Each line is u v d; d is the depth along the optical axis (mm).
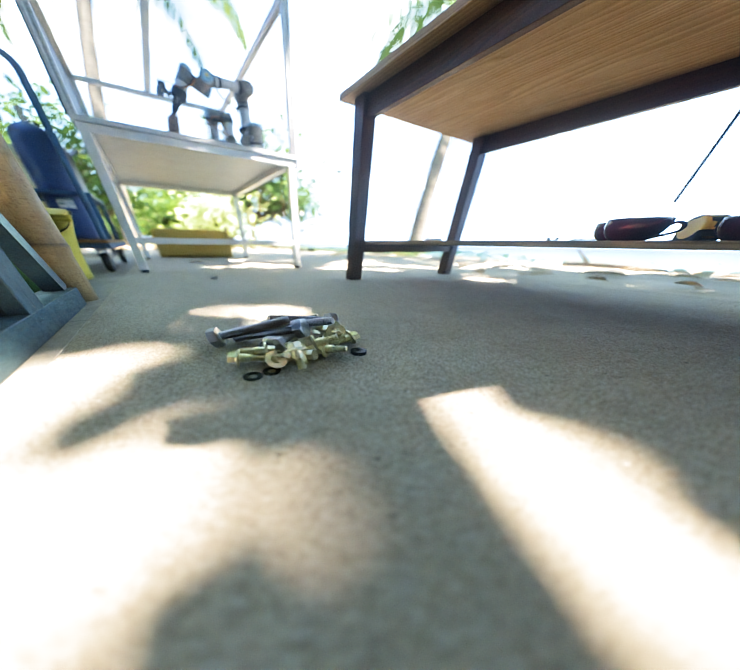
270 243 1568
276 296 811
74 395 281
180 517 159
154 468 193
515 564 138
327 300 767
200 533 150
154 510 163
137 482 181
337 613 119
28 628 113
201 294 822
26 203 554
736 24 549
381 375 335
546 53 641
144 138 1082
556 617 119
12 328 350
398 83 731
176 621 116
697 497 177
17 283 402
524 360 386
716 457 212
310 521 158
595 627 116
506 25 511
